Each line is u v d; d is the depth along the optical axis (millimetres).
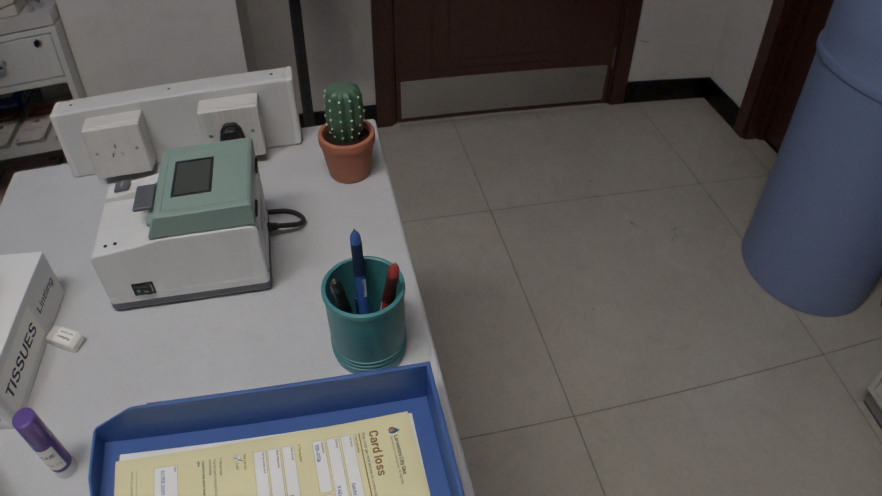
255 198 718
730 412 1600
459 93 2481
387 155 2369
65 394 648
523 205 2178
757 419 1582
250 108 876
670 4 2384
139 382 665
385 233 839
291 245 821
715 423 1577
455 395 1643
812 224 1670
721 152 2433
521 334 1787
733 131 2545
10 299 647
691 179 2303
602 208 2174
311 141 985
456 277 1939
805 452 1505
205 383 668
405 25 2236
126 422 587
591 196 2219
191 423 609
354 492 578
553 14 2317
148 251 682
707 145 2464
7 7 1496
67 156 891
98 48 1695
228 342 709
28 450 596
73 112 848
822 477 1452
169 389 661
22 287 661
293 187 905
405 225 2099
